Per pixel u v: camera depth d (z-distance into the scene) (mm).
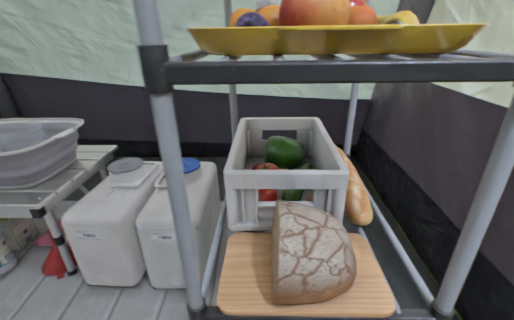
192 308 329
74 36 1199
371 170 1317
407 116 892
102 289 800
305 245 322
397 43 239
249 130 690
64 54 1279
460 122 642
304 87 1195
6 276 848
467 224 277
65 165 855
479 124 579
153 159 1619
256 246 431
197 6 995
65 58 1294
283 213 354
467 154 629
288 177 418
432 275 830
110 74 1304
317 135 631
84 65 1297
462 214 664
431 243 817
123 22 1101
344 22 261
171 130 235
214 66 210
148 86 215
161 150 243
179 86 1283
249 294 353
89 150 987
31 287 810
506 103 505
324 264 318
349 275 335
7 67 1398
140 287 804
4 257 847
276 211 396
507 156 236
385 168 1127
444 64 205
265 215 462
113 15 1090
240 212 461
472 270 641
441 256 769
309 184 423
